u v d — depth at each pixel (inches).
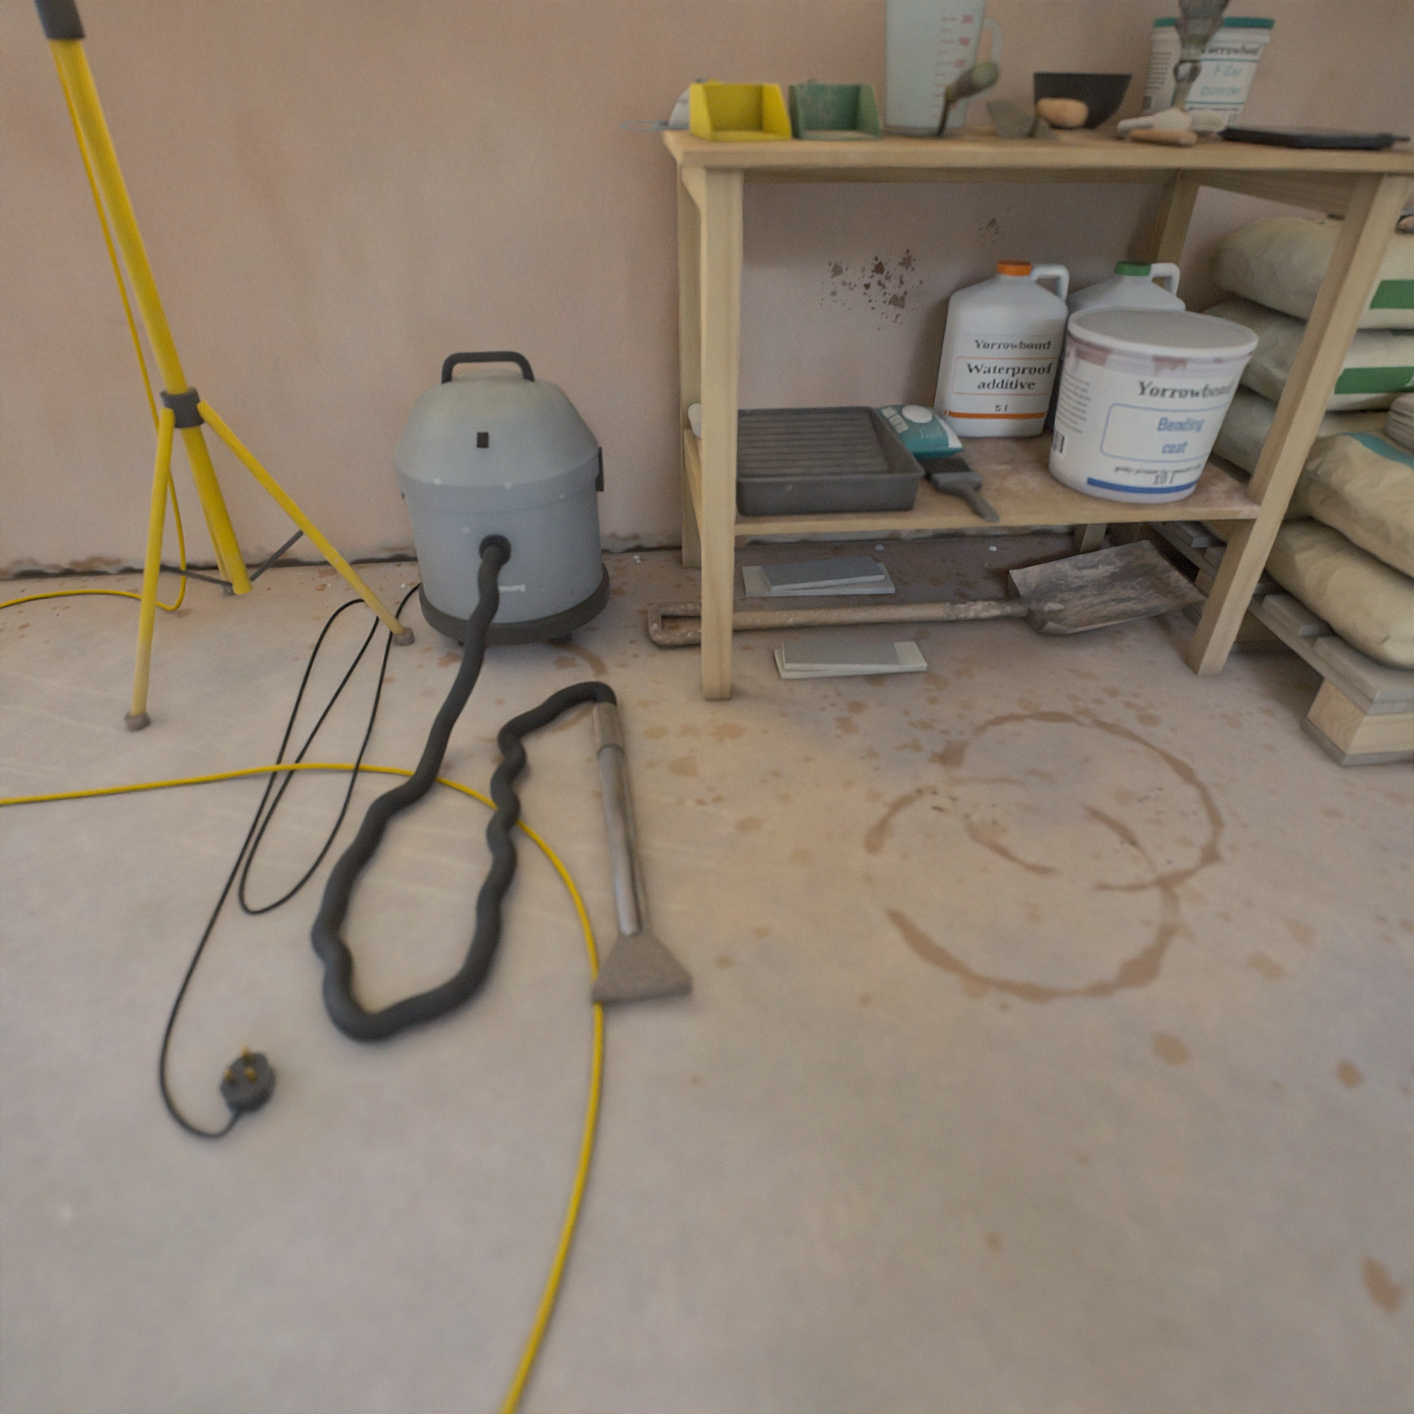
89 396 65.82
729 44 56.78
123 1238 32.00
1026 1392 28.26
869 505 53.14
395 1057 38.10
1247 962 42.02
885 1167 34.27
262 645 65.10
